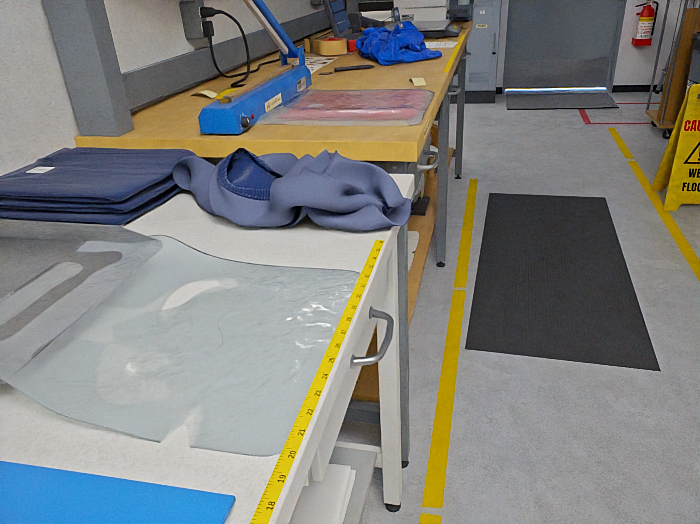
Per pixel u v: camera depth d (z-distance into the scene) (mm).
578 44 5379
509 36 5476
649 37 5006
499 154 3908
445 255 2519
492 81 5121
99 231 788
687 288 2268
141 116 1404
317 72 1847
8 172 1102
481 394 1782
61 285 694
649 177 3365
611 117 4586
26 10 1125
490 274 2443
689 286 2281
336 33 2248
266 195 893
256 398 537
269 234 867
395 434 1298
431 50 2041
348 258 783
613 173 3457
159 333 643
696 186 2868
